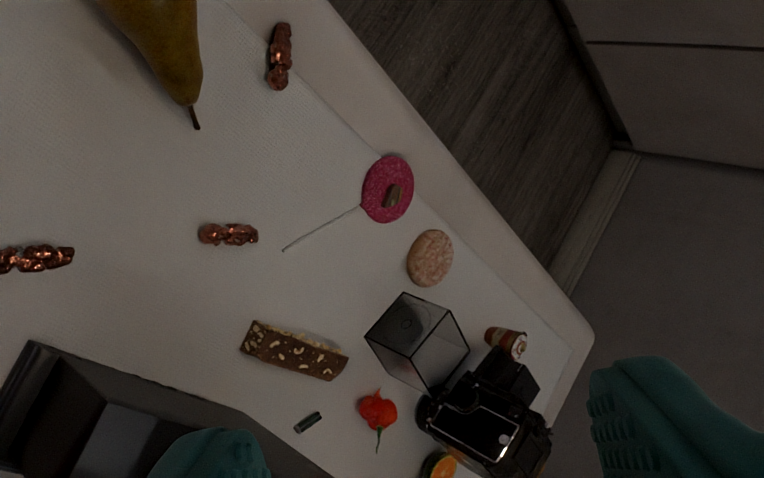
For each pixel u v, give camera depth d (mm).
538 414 778
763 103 1835
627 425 77
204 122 564
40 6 456
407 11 1648
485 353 943
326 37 630
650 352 2056
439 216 804
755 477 56
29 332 504
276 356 642
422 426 852
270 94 602
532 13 1991
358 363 766
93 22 484
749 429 67
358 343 758
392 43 1639
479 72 1888
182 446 92
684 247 2168
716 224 2144
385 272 761
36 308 504
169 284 577
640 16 1802
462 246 849
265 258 640
